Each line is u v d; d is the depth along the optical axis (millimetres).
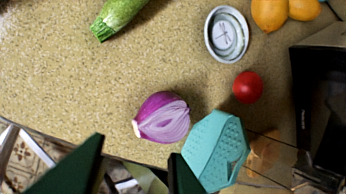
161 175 689
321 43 420
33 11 229
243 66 413
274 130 479
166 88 340
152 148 344
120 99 308
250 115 445
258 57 432
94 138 82
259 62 435
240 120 303
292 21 481
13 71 229
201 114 381
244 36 379
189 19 341
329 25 601
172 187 77
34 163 1036
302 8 399
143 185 667
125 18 257
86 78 280
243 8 394
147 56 317
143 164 340
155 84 330
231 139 299
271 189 549
